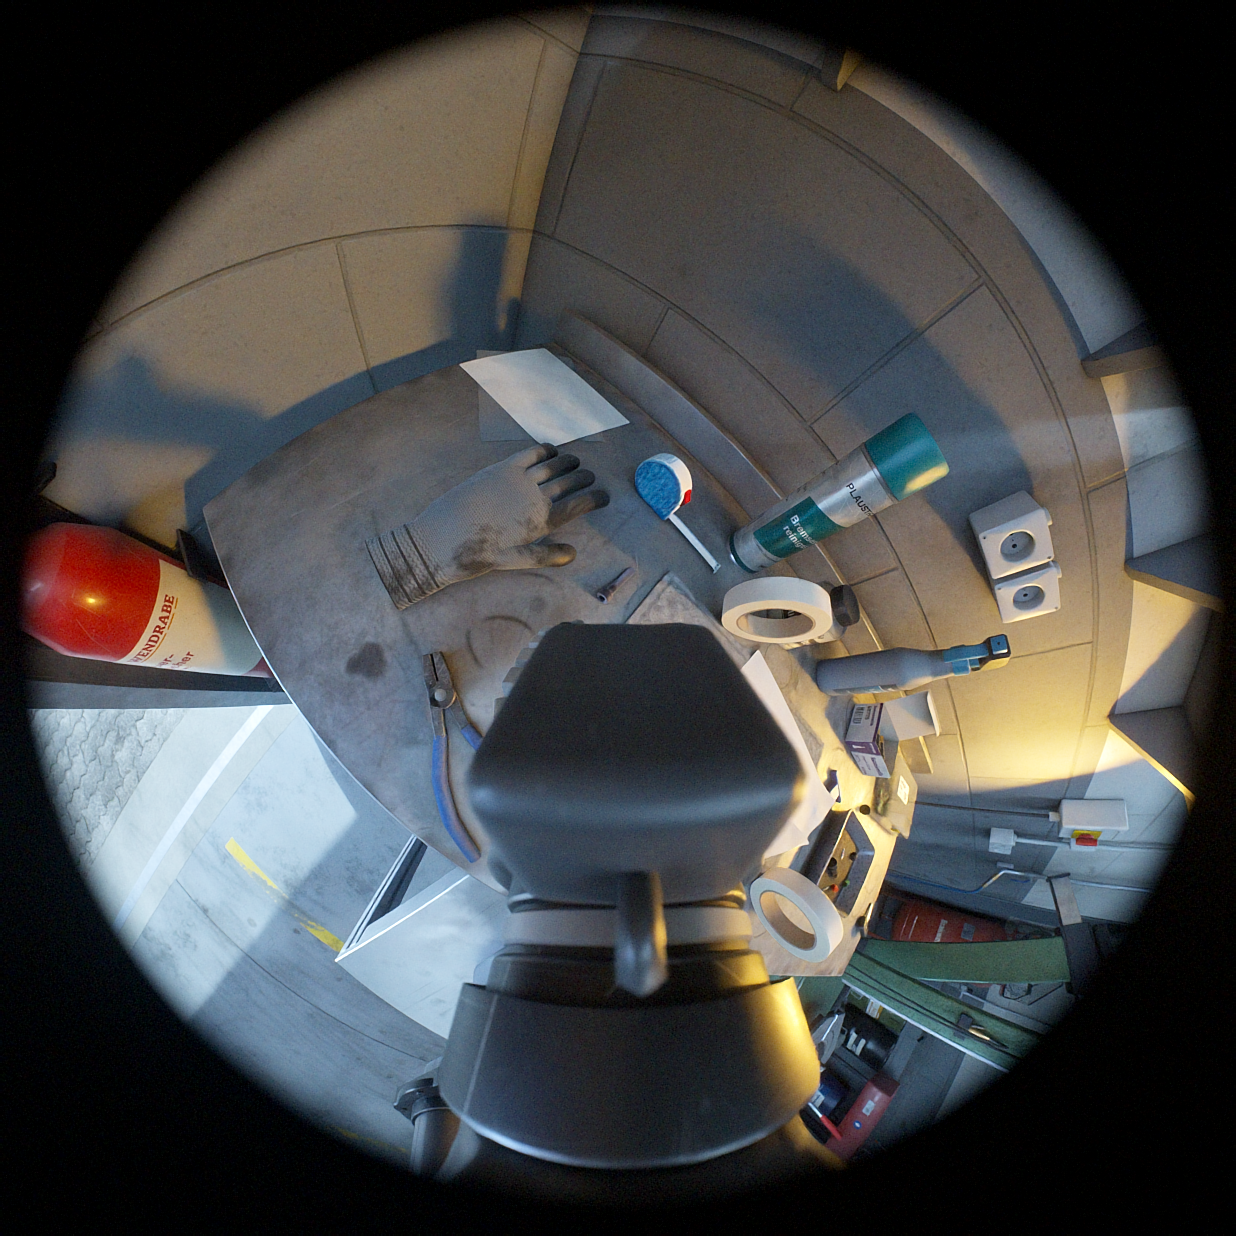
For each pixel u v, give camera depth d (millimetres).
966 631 253
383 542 168
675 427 349
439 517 184
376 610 169
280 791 479
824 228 101
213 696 225
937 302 90
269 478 140
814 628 235
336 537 165
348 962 120
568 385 314
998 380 92
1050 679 158
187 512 124
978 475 157
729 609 247
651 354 314
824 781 305
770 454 326
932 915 910
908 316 116
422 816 143
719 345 258
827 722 336
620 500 288
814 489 217
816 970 206
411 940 174
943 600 263
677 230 165
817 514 221
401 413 213
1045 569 116
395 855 599
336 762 615
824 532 230
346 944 142
